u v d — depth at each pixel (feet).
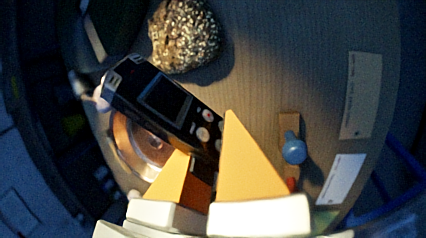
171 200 0.178
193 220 0.187
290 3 0.447
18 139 2.785
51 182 3.973
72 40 0.681
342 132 0.575
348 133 0.564
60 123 4.687
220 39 0.555
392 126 2.150
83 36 0.640
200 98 0.752
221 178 0.174
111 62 0.753
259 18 0.516
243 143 0.194
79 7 0.605
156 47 0.599
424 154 1.284
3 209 1.514
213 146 0.234
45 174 3.769
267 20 0.510
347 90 0.498
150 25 0.587
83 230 4.940
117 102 0.174
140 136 1.008
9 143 2.379
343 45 0.436
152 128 0.197
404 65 1.483
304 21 0.461
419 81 1.311
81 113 4.822
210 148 0.228
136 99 0.181
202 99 0.750
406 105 1.759
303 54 0.519
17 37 1.670
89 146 4.784
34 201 3.011
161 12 0.514
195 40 0.524
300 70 0.550
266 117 0.685
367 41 0.376
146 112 0.185
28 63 2.862
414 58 1.221
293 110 0.629
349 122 0.544
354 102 0.503
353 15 0.359
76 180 5.232
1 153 1.985
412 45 1.137
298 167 0.672
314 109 0.593
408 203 0.475
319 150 0.658
